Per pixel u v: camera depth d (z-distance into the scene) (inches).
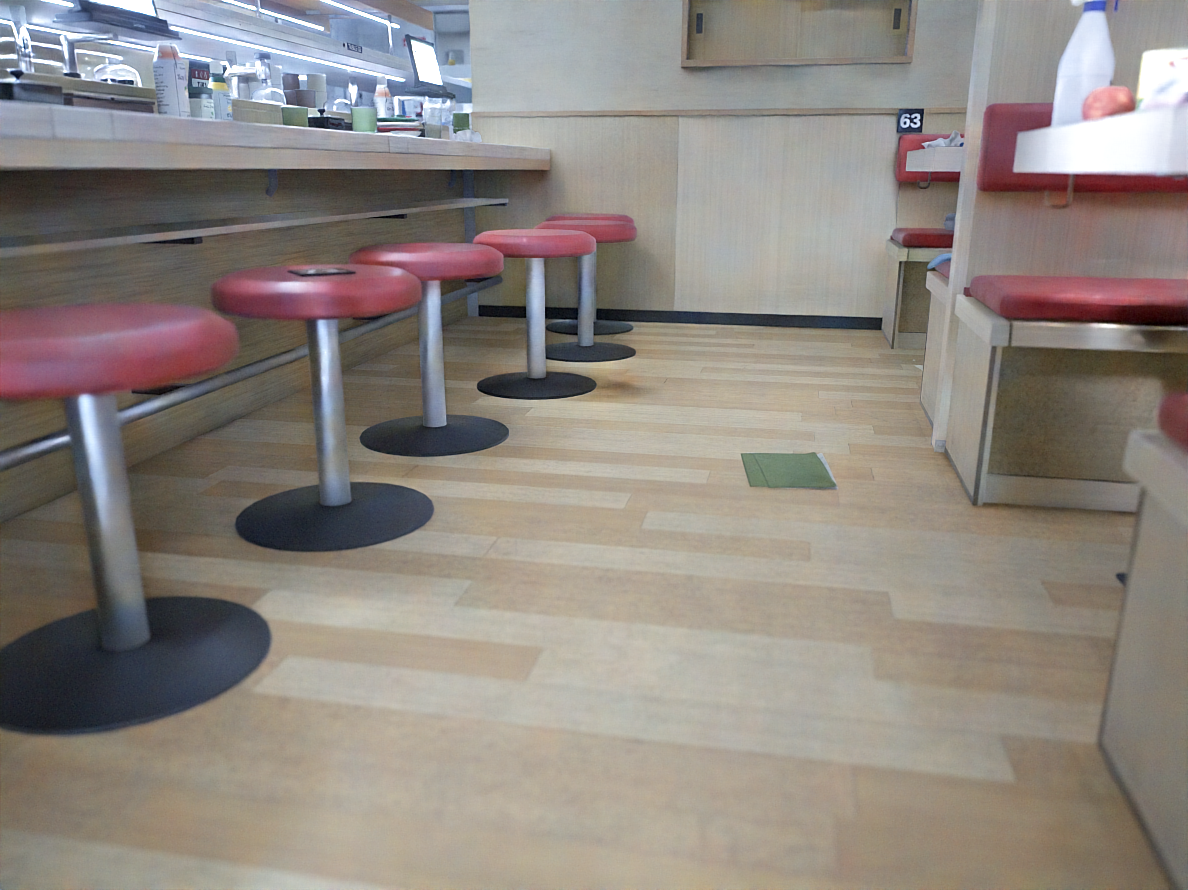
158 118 60.79
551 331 152.28
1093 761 41.91
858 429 95.51
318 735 43.67
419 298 66.66
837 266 153.02
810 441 91.23
